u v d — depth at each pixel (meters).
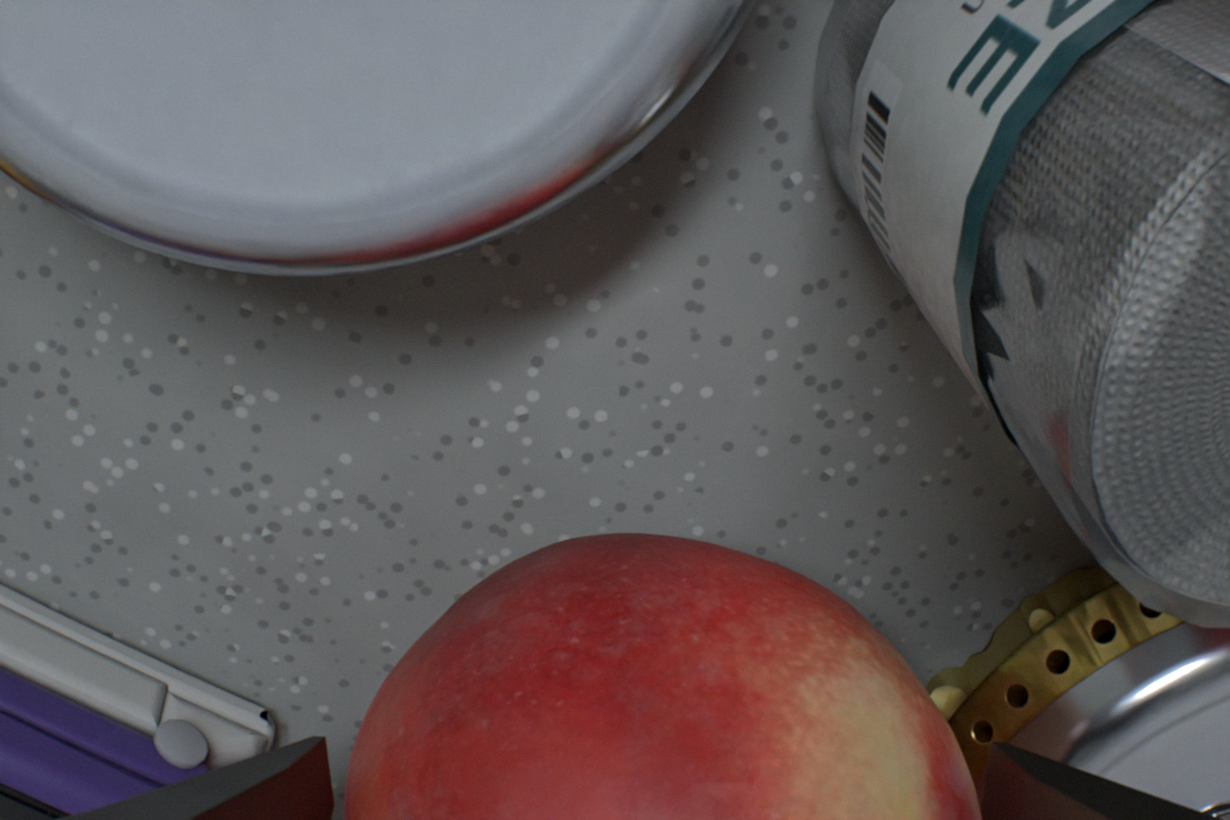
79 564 0.176
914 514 0.186
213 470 0.170
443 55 0.114
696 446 0.176
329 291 0.158
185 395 0.163
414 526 0.178
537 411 0.170
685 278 0.163
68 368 0.159
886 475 0.182
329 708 0.194
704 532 0.184
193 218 0.117
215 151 0.115
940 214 0.109
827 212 0.160
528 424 0.171
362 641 0.188
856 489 0.183
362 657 0.189
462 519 0.178
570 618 0.136
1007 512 0.188
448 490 0.175
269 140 0.115
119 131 0.113
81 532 0.173
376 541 0.179
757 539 0.185
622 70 0.114
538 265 0.160
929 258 0.113
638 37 0.113
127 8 0.108
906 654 0.201
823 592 0.153
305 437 0.169
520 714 0.127
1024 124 0.096
